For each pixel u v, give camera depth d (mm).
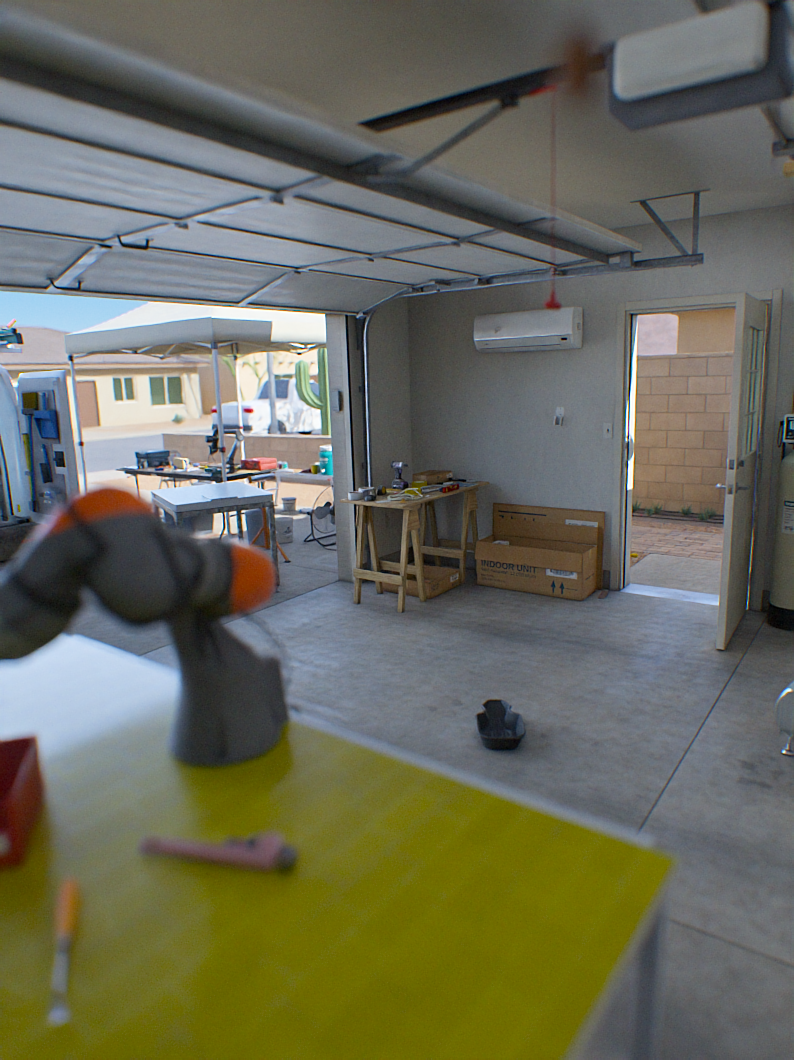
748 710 3422
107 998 888
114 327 7328
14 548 5757
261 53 2111
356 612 5090
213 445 7156
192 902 1056
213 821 1254
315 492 10666
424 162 2145
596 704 3550
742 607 4659
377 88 2405
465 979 903
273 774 1401
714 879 2289
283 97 1791
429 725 3398
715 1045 1713
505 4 1873
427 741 3248
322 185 2415
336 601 5359
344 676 3996
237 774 1405
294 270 4067
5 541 5687
